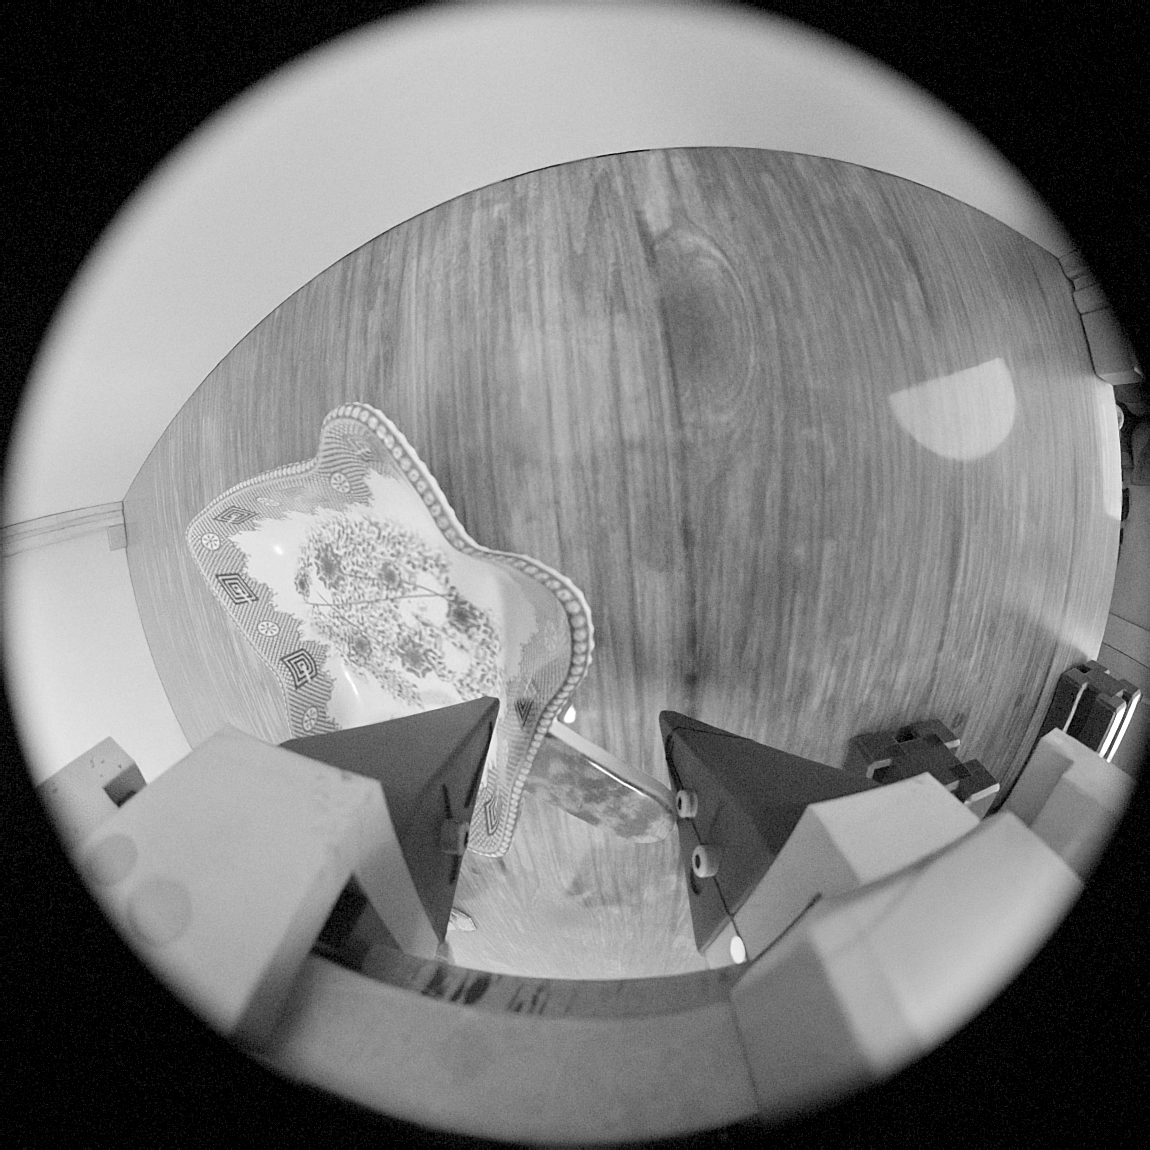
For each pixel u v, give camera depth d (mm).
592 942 150
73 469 79
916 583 76
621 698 102
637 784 63
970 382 57
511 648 90
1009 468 59
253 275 69
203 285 56
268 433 110
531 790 74
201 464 128
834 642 85
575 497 91
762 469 80
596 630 98
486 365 87
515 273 79
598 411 85
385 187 59
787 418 76
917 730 79
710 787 52
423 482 60
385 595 101
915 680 81
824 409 73
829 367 70
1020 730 71
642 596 94
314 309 93
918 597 77
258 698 157
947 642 76
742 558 86
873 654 83
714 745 64
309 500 85
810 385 72
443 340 88
